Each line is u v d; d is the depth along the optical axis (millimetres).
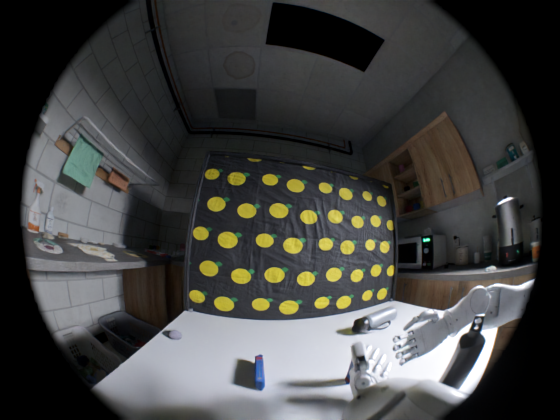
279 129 2209
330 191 803
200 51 825
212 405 96
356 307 676
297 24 619
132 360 105
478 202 500
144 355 149
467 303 98
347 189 829
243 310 586
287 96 1610
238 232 667
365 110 1614
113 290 635
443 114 577
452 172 638
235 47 877
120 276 777
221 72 1186
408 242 1021
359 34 586
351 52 837
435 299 534
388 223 839
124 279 803
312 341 414
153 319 788
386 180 1496
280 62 1110
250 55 1005
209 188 687
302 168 804
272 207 723
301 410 111
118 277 746
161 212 1590
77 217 339
